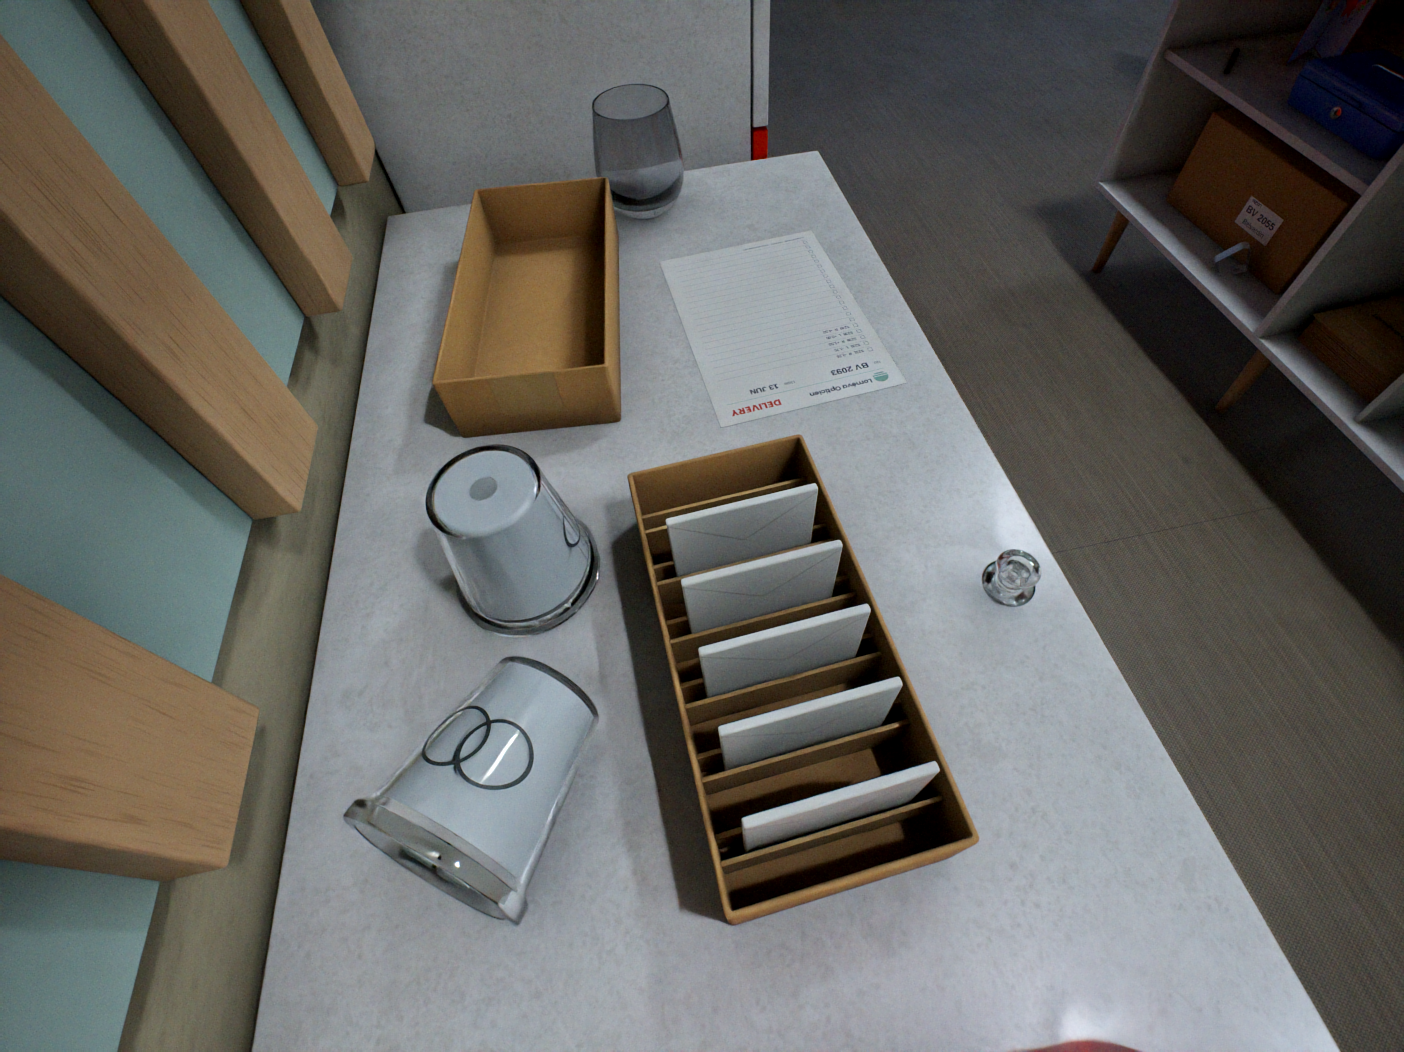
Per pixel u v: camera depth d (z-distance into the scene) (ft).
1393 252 4.187
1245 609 4.351
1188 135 5.630
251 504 1.063
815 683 1.167
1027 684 1.206
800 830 0.971
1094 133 7.924
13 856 0.617
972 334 5.995
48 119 0.740
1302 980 3.231
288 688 1.224
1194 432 5.225
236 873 1.010
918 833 1.063
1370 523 4.680
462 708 1.017
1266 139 4.785
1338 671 4.089
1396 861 3.498
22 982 0.621
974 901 1.017
